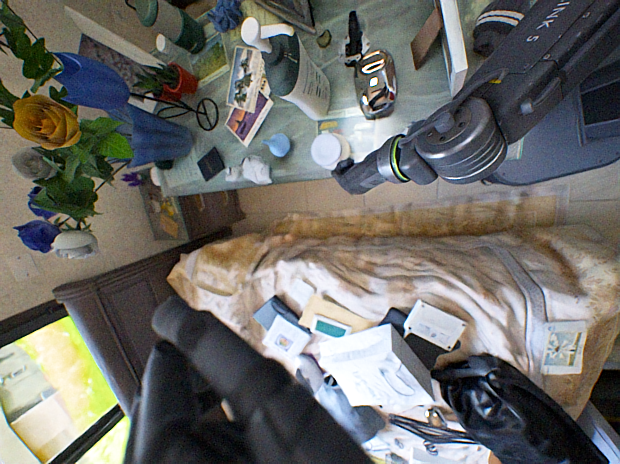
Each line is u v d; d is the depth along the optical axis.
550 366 0.597
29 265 0.805
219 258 1.076
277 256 1.094
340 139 0.412
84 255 0.373
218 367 0.052
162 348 0.068
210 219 1.311
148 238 1.289
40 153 0.447
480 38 0.291
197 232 1.217
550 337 0.577
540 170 0.689
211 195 1.316
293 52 0.267
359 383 0.857
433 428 0.892
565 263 0.652
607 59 0.543
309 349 1.101
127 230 1.177
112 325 0.968
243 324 1.129
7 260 0.747
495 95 0.161
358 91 0.373
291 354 1.122
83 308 0.880
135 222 1.218
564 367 0.585
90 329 0.905
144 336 1.109
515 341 0.617
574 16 0.127
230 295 1.016
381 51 0.344
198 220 1.225
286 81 0.280
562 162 0.657
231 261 1.062
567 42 0.128
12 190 0.765
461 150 0.169
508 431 0.573
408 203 1.119
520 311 0.607
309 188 1.347
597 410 0.777
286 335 1.081
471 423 0.647
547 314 0.585
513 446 0.578
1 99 0.416
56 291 0.821
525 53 0.149
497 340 0.635
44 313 0.834
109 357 0.962
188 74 0.537
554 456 0.538
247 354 0.055
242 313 1.105
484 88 0.170
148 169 1.123
